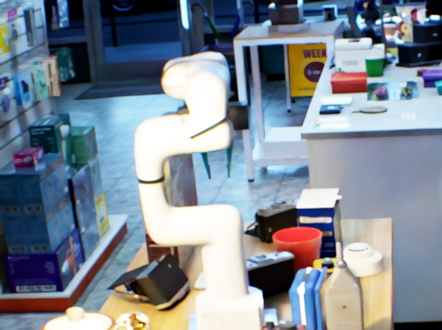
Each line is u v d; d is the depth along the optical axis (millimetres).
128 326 2042
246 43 6076
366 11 6161
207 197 6138
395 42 9472
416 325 4118
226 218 2014
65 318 1857
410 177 3860
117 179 6650
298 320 2065
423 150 3819
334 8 9757
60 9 4998
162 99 9178
